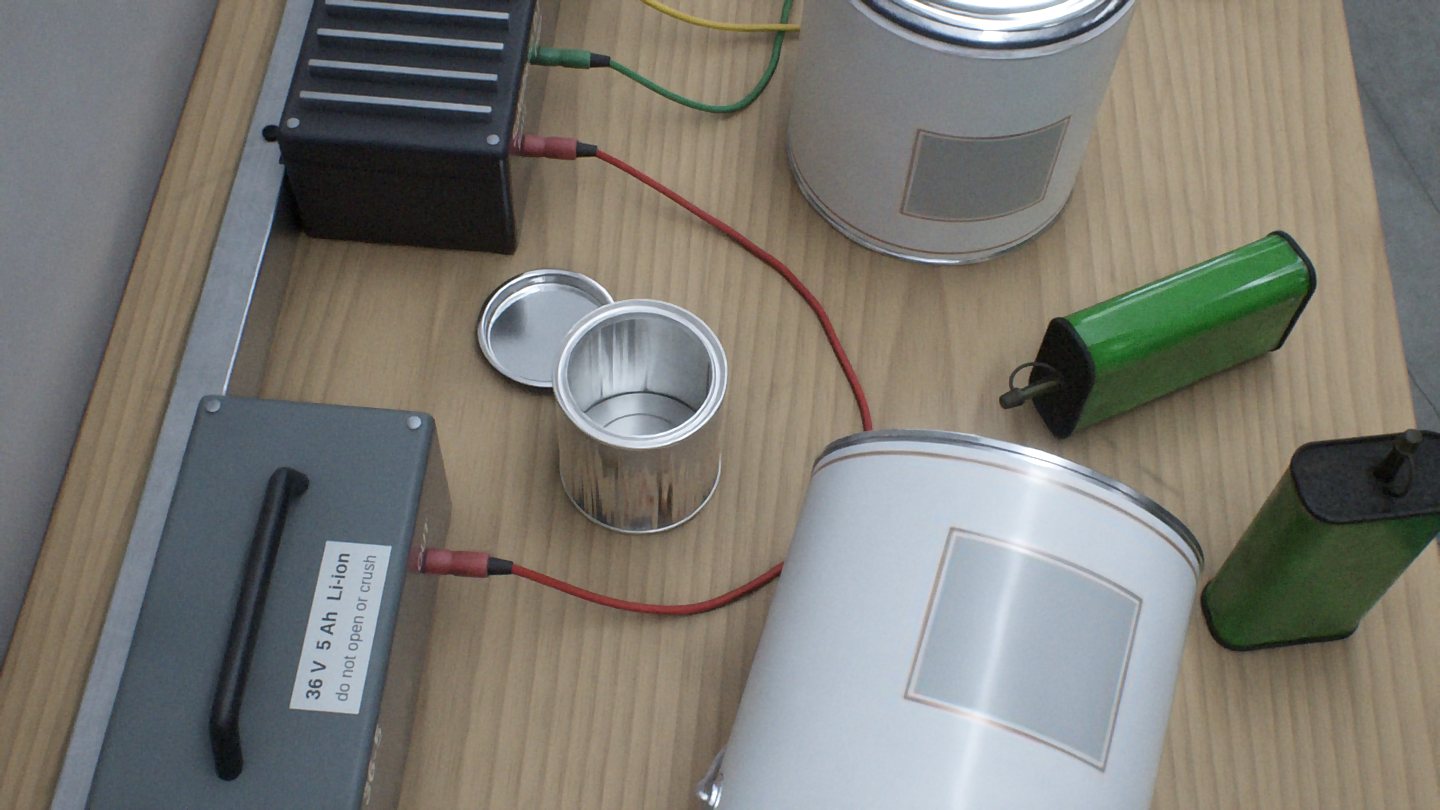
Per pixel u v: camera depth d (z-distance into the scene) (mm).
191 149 866
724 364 714
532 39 823
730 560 753
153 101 866
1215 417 805
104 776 605
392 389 794
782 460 782
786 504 770
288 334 808
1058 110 762
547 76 895
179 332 806
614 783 696
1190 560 609
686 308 826
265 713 621
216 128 874
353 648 635
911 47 725
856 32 742
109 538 746
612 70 907
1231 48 936
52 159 746
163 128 884
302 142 774
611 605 724
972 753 543
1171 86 919
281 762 611
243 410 689
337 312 816
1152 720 583
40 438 758
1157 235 863
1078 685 560
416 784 692
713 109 885
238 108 882
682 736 708
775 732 574
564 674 721
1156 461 790
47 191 744
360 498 670
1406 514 636
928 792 538
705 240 849
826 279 839
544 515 761
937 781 540
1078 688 560
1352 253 862
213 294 764
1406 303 1917
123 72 822
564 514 762
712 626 736
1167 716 600
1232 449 796
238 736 600
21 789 684
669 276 836
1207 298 756
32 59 717
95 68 786
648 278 834
